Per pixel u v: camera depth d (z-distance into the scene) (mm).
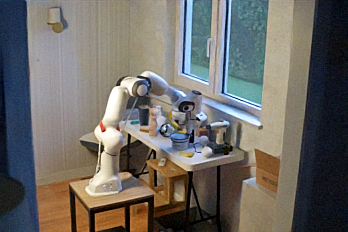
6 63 1135
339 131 1903
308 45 1707
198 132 3439
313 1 1659
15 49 1143
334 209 2024
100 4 4238
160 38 3990
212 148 3141
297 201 1860
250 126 3076
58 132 4335
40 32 4016
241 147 3246
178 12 3841
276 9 2797
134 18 4345
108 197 2837
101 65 4395
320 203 1958
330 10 1677
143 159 4537
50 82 4177
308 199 1878
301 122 1786
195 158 3054
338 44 1771
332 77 1798
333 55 1771
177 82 4028
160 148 3225
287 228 1919
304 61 1734
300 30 1731
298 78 1771
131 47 4465
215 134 3260
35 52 4037
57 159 4396
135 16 4323
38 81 4116
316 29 1675
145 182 4500
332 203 2004
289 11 2709
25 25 1145
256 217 2201
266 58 2926
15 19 1125
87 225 3700
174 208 4022
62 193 4215
